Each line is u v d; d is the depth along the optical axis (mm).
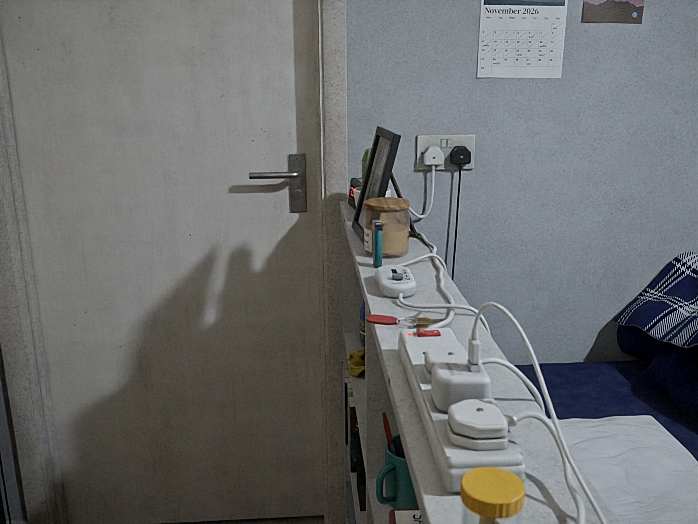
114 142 1760
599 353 1935
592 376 1761
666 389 1616
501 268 1847
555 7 1677
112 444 1983
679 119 1773
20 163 1757
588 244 1846
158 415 1969
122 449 1990
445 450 564
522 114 1741
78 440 1973
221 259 1860
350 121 1716
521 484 484
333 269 1802
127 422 1968
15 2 1657
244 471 2036
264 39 1718
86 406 1947
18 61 1692
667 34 1713
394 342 863
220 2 1688
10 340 1791
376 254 1163
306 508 2084
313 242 1866
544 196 1802
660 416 1560
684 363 1597
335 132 1706
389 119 1722
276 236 1854
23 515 1945
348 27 1657
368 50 1674
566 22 1689
